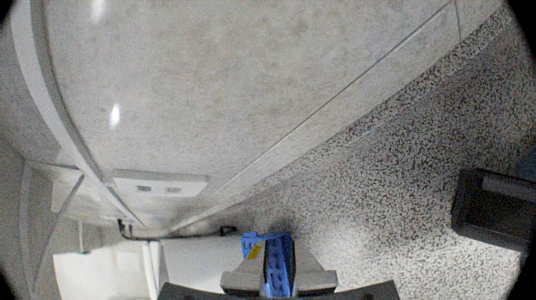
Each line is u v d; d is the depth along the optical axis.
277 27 0.070
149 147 0.142
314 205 0.253
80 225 0.829
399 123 0.145
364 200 0.188
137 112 0.100
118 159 0.148
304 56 0.088
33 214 0.089
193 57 0.077
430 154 0.125
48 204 0.138
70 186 0.191
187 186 0.226
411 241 0.127
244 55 0.082
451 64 0.076
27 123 0.055
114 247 1.322
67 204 0.121
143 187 0.225
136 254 1.434
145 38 0.059
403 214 0.143
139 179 0.179
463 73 0.074
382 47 0.082
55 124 0.066
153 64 0.073
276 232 0.309
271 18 0.065
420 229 0.122
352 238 0.191
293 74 0.100
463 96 0.090
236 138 0.157
